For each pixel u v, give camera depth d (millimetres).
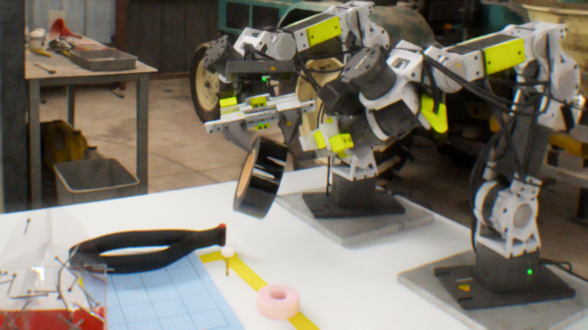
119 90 6545
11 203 2392
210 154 4375
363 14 1259
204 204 1366
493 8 3826
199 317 897
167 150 4443
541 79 928
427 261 1092
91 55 2974
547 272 980
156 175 3893
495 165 968
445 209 3374
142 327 864
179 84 6978
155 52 7088
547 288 926
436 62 811
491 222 928
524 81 960
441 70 803
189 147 4534
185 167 4071
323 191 1417
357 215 1268
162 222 1259
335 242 1178
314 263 1089
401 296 968
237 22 5418
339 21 1241
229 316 902
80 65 2803
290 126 1036
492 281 925
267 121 1091
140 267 1031
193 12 7286
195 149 4488
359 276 1039
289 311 900
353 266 1077
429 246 1156
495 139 900
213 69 1132
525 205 909
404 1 8907
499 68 877
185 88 6757
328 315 913
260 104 1069
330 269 1065
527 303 899
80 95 6228
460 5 3650
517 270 915
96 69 2663
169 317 894
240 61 1084
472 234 994
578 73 944
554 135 2940
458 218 3242
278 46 1161
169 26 7149
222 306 931
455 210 3357
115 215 1286
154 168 4030
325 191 1417
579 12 2388
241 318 903
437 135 3303
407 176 3948
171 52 7184
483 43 914
